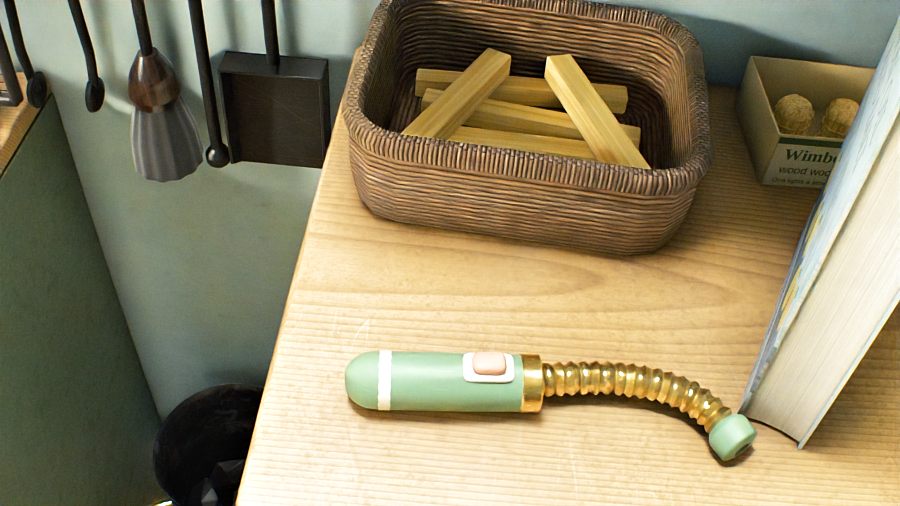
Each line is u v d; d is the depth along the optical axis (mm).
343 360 562
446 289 605
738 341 591
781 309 549
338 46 792
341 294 596
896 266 424
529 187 585
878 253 426
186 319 1108
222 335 1126
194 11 709
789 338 489
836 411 558
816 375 498
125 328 1119
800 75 735
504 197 594
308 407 537
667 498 512
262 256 1008
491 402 524
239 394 1168
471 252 629
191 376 1203
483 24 713
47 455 913
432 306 595
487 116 688
